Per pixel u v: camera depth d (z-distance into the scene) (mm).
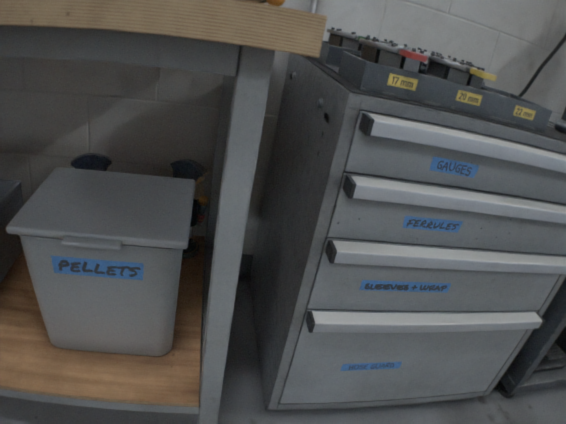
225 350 678
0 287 887
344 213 678
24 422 792
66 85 1037
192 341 886
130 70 1049
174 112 1127
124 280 702
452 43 1127
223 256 580
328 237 705
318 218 676
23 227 612
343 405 964
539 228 764
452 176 671
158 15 367
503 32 1123
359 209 678
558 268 787
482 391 1049
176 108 1122
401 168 650
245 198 538
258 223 1351
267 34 392
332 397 939
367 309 801
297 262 784
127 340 786
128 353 808
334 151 621
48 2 340
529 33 1132
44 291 693
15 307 846
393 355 890
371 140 618
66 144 1122
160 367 804
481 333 904
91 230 645
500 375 1021
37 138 1097
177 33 379
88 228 648
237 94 467
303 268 737
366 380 923
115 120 1112
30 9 340
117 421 865
